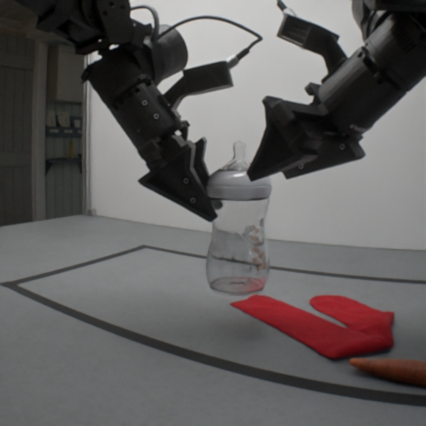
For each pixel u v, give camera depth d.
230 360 0.354
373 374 0.294
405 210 0.703
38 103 3.471
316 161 0.408
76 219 1.071
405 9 0.277
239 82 0.913
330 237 0.785
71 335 0.400
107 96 0.438
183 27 1.002
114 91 0.434
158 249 0.784
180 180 0.416
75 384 0.304
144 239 0.867
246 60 0.905
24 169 3.315
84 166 1.154
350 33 0.776
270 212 0.861
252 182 0.407
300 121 0.316
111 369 0.335
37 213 3.426
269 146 0.370
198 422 0.257
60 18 0.395
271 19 0.874
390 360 0.290
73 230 0.934
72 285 0.561
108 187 1.122
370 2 0.294
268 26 0.877
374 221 0.736
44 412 0.257
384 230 0.724
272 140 0.367
